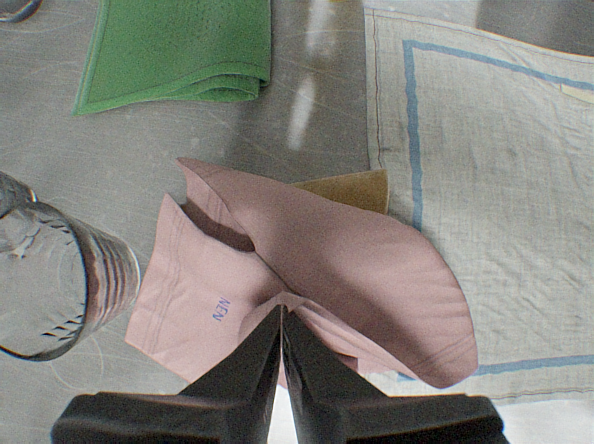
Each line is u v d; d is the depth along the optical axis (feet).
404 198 0.736
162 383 0.704
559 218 0.758
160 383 0.704
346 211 0.573
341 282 0.570
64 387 0.694
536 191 0.765
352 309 0.605
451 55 0.805
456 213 0.755
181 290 0.723
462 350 0.609
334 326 0.479
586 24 0.839
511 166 0.771
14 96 0.786
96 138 0.771
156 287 0.723
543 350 0.715
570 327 0.722
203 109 0.780
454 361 0.604
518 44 0.819
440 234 0.749
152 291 0.722
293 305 0.382
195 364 0.703
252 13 0.721
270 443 0.691
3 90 0.788
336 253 0.558
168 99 0.771
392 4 0.825
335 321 0.444
